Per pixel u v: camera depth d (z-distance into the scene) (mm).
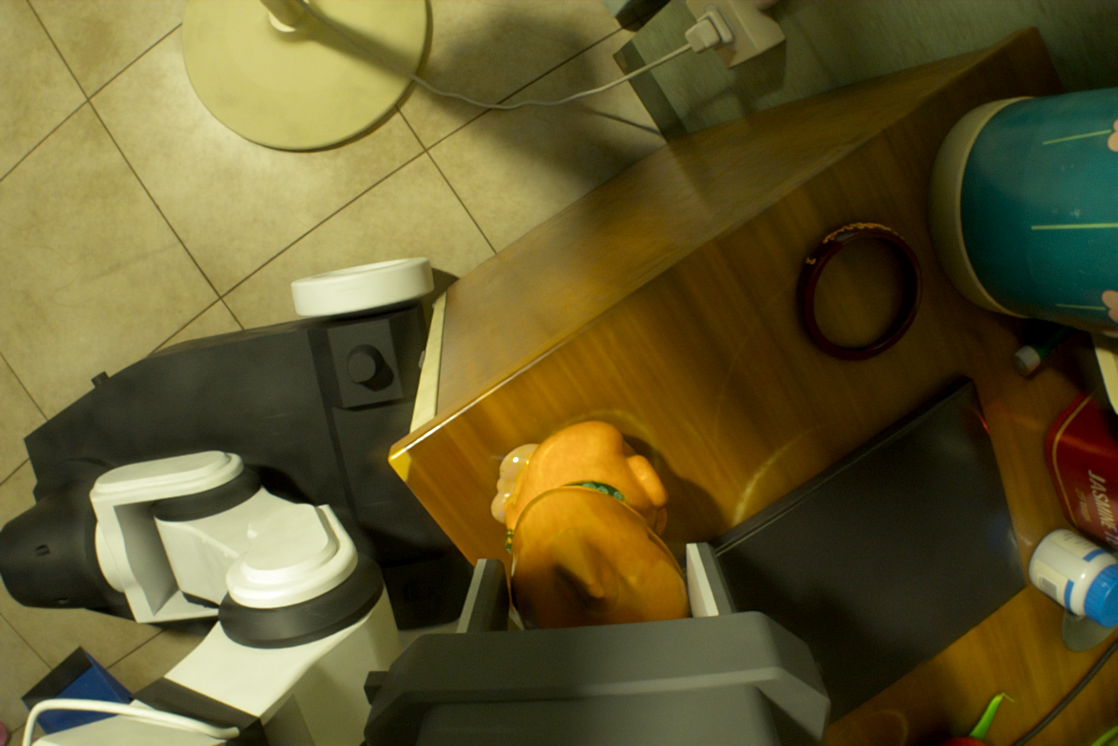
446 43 1001
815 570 365
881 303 348
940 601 388
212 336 992
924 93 337
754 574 359
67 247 971
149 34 922
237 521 731
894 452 357
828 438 360
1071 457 362
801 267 337
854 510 361
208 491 764
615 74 1049
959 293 354
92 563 744
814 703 154
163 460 824
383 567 946
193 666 462
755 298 336
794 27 570
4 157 919
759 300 337
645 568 224
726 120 834
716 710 145
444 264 1074
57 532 739
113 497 740
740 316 337
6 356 987
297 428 924
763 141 531
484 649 170
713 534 361
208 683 441
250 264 1027
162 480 760
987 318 361
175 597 826
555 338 336
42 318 986
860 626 381
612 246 504
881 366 356
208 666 462
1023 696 442
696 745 136
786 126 533
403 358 892
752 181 420
